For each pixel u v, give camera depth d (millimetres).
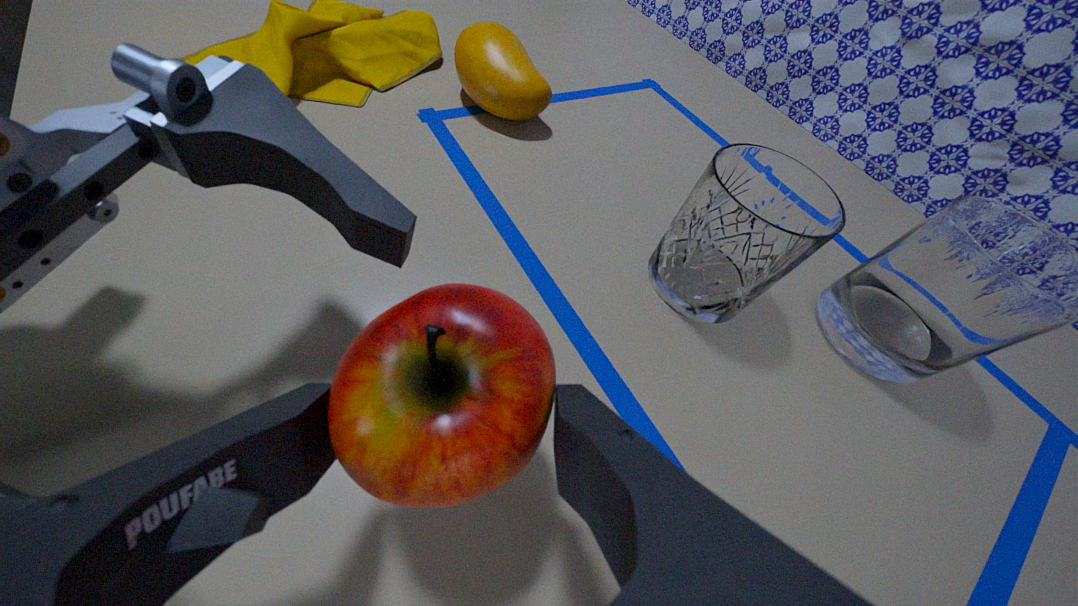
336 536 154
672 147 382
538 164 323
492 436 95
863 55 400
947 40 345
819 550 186
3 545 57
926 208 400
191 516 76
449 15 463
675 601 51
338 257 231
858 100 417
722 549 60
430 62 373
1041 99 312
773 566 57
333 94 323
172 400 170
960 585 189
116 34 318
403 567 152
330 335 202
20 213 92
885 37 380
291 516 155
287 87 295
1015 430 255
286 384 184
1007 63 320
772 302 281
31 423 155
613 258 276
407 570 152
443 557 157
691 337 248
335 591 144
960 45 340
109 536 62
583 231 286
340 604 142
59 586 52
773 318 272
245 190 247
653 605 51
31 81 268
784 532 188
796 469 209
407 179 282
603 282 261
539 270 256
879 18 379
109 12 335
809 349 261
